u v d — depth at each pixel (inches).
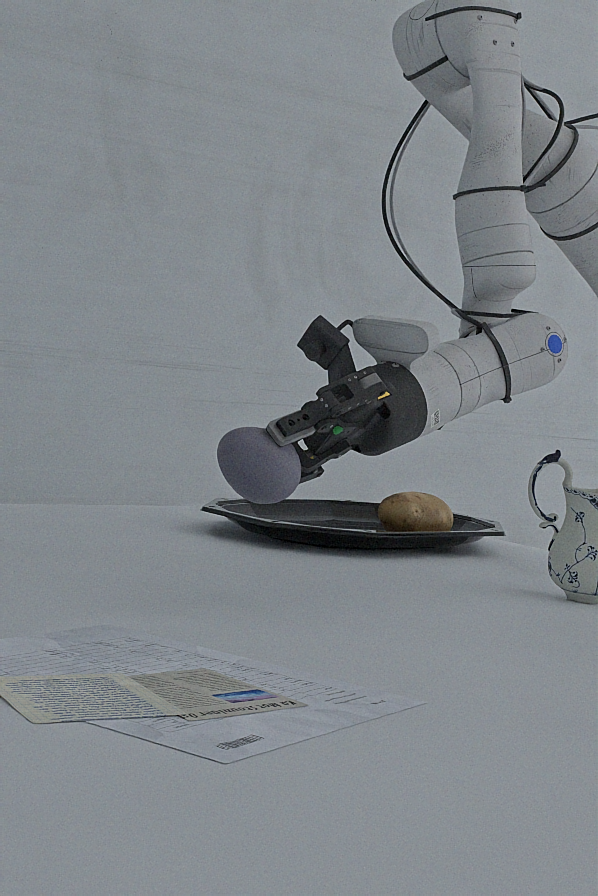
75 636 39.57
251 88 100.96
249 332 103.04
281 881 22.45
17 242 91.41
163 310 98.49
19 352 92.29
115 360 96.62
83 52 92.81
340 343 48.36
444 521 67.91
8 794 25.47
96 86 93.63
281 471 43.68
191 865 22.79
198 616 44.43
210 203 99.89
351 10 105.55
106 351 96.13
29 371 92.86
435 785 28.50
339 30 105.08
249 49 100.51
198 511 73.98
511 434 120.32
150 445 98.99
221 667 37.36
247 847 23.87
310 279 105.86
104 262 95.34
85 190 93.94
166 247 98.11
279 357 104.89
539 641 45.61
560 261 121.72
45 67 91.32
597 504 54.31
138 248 96.79
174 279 98.77
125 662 36.89
